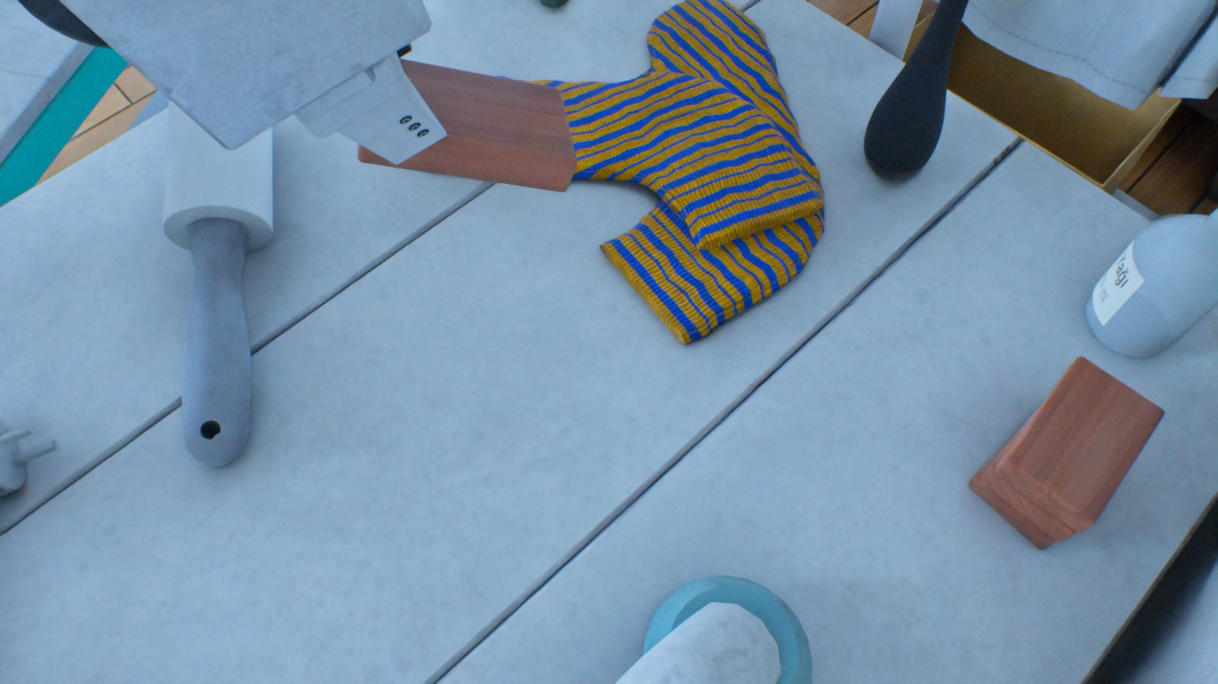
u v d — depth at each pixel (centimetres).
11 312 44.4
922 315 43.6
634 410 41.1
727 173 46.0
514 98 28.9
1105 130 132.6
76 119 67.1
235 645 35.8
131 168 49.2
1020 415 40.7
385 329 43.5
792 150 48.1
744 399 41.8
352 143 49.9
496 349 42.9
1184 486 38.8
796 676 31.5
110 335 43.6
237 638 36.0
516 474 39.6
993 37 56.2
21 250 46.4
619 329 43.4
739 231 44.5
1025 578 36.8
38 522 38.6
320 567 37.5
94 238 46.7
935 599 36.5
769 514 38.5
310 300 44.5
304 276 45.2
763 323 43.5
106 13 16.4
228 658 35.6
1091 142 135.8
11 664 35.4
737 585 33.5
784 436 40.4
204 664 35.4
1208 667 30.1
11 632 36.1
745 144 47.1
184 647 35.8
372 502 39.0
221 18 17.4
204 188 41.4
